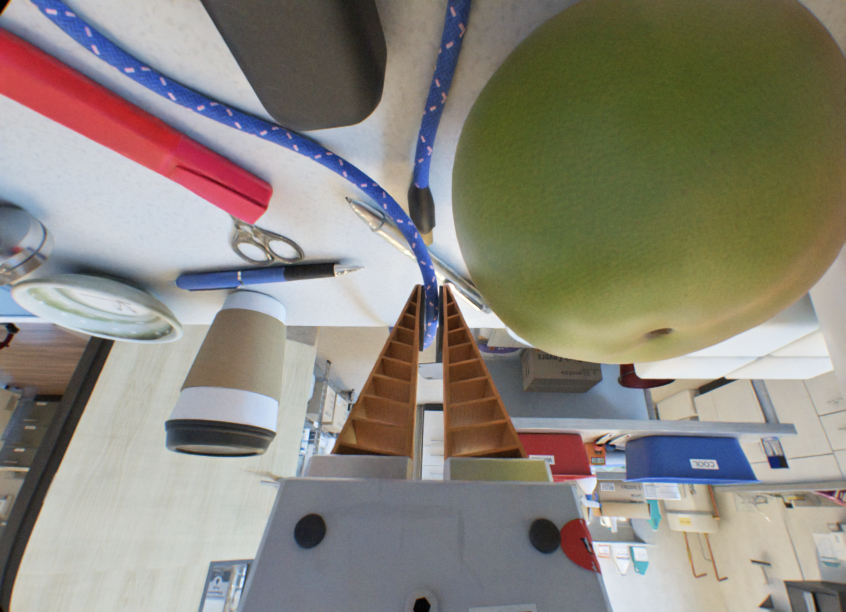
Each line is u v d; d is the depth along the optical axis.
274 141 0.147
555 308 0.085
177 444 0.217
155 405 1.637
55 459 1.444
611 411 2.272
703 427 1.329
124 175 0.174
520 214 0.080
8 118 0.149
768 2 0.069
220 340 0.245
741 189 0.065
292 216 0.197
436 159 0.161
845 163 0.067
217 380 0.230
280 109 0.106
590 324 0.086
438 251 0.221
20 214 0.192
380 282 0.255
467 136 0.095
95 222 0.206
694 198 0.066
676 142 0.065
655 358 0.105
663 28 0.068
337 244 0.218
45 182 0.180
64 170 0.173
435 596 0.065
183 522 1.570
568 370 1.965
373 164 0.164
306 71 0.096
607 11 0.075
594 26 0.074
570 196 0.073
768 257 0.069
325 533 0.075
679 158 0.065
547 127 0.074
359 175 0.158
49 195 0.188
